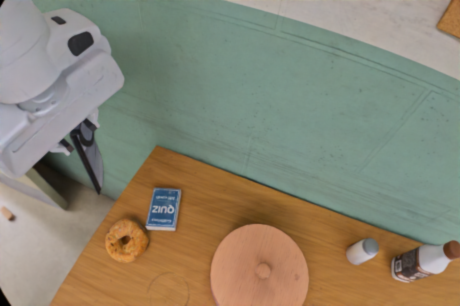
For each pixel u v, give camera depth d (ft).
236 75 1.316
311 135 1.455
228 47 1.204
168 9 1.150
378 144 1.326
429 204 1.533
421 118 1.111
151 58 1.432
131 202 1.766
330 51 1.043
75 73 0.876
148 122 1.963
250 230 1.442
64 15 0.776
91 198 4.187
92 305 1.328
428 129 1.138
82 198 4.161
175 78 1.490
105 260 1.500
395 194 1.581
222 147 1.867
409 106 1.091
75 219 3.918
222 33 1.157
